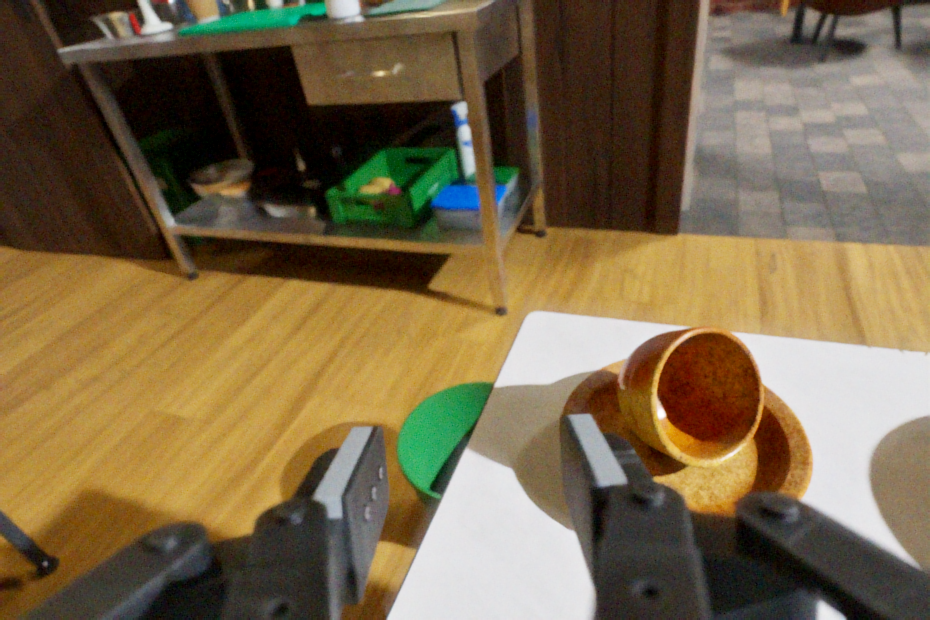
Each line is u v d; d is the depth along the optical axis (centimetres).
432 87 137.4
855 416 37.1
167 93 247.6
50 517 132.9
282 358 172.3
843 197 207.5
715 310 163.4
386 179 197.5
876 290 161.0
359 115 219.7
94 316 209.3
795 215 201.5
